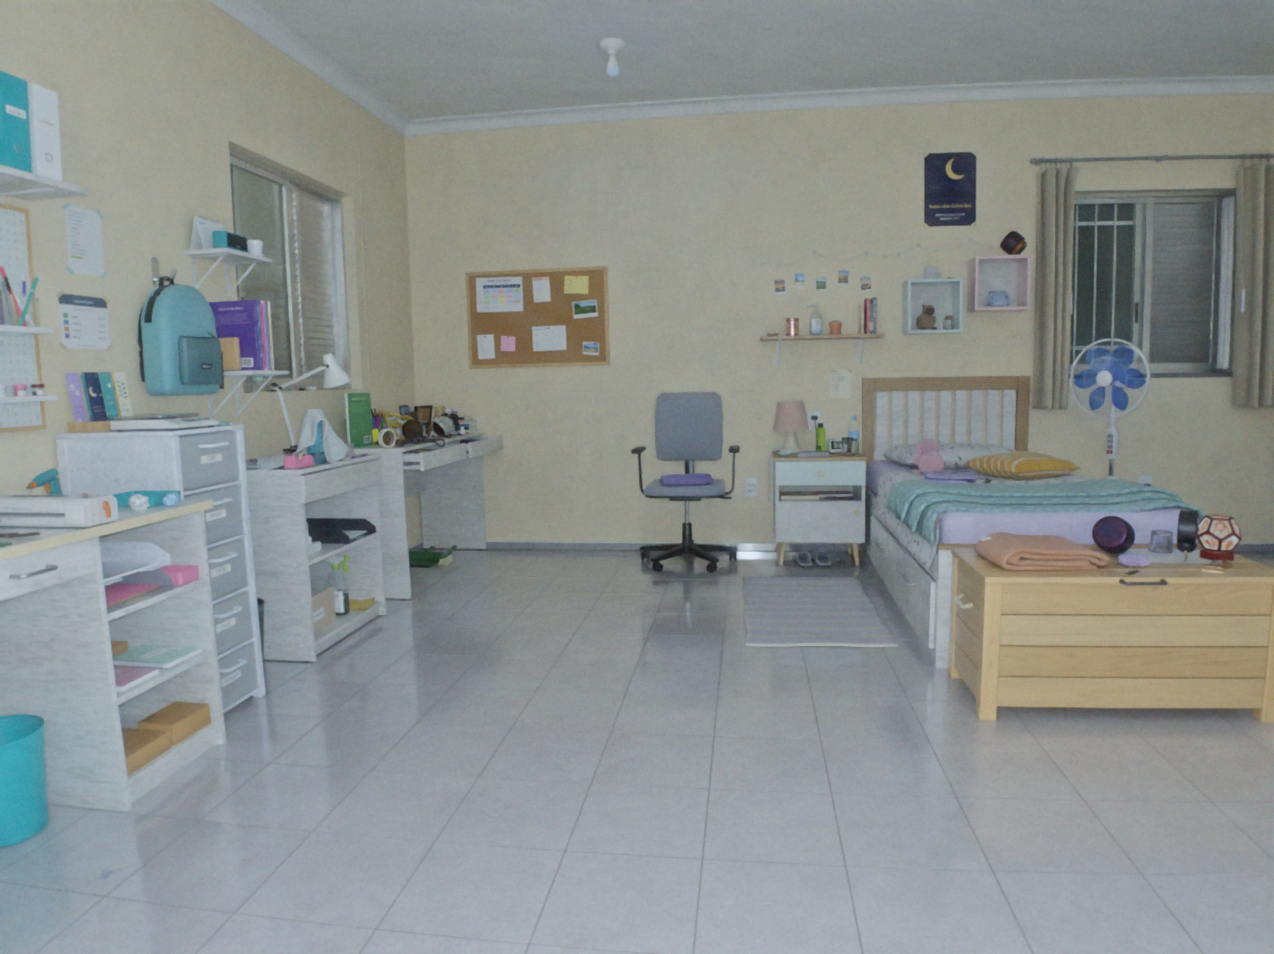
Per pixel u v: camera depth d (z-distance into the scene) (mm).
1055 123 4396
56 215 2365
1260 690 2296
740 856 1760
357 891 1652
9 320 2183
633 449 4515
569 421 4984
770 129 4615
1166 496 2887
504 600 3923
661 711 2563
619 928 1529
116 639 2363
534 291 4904
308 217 4045
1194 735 2249
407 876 1705
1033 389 4521
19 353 2218
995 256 4361
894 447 4543
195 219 2945
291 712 2595
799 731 2390
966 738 2302
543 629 3448
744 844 1807
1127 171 4373
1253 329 4244
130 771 2003
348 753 2297
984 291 4554
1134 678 2345
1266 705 2293
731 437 4859
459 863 1753
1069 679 2371
